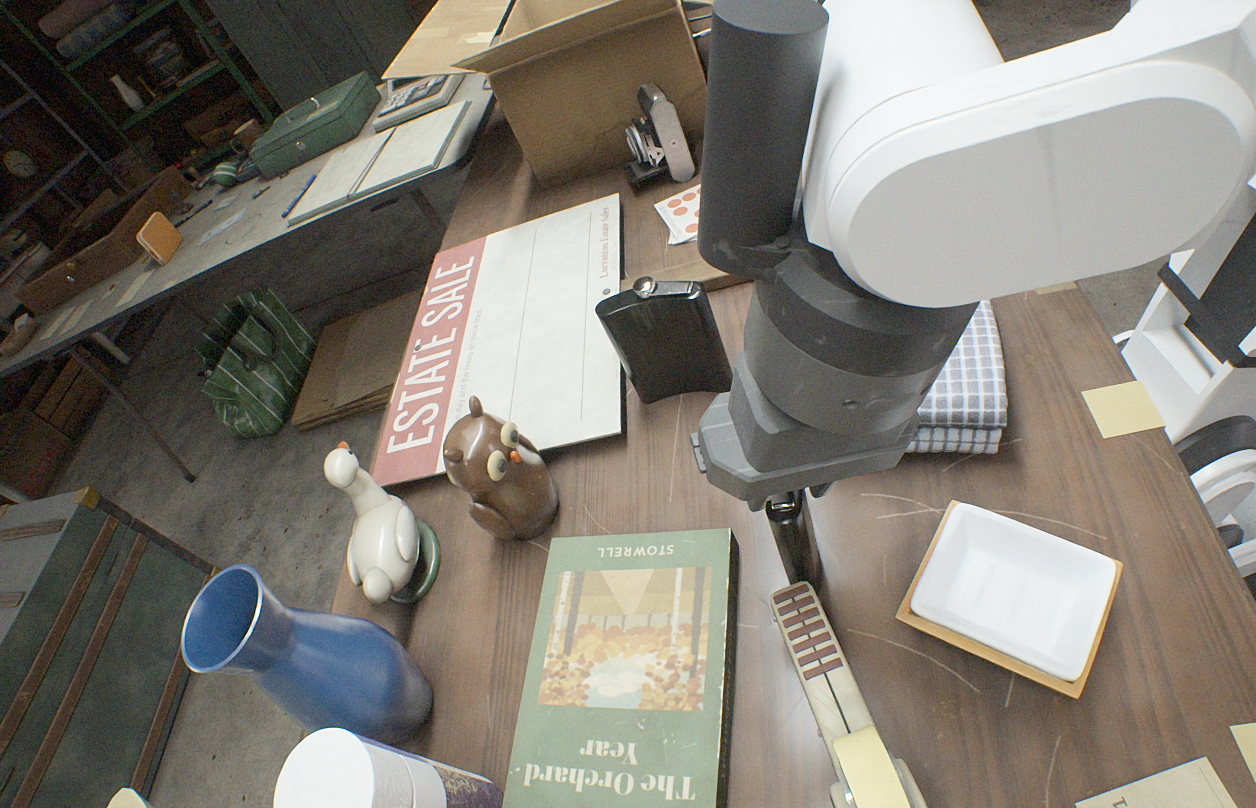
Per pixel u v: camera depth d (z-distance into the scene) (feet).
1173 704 1.095
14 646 3.851
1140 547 1.298
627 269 2.512
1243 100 0.374
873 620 1.435
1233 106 0.373
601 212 2.687
